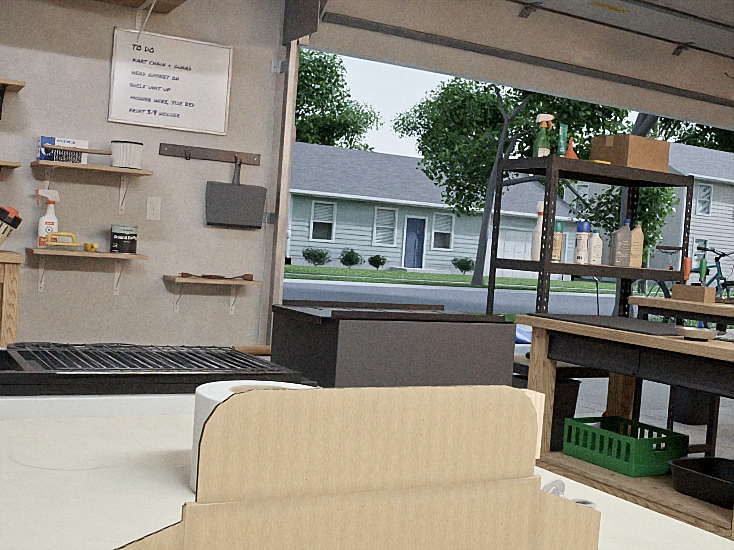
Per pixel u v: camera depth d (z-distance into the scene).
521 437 0.442
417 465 0.413
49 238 4.041
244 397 0.370
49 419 1.239
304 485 0.386
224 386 0.986
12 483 0.923
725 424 6.076
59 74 4.211
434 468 0.418
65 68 4.222
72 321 4.317
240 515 0.372
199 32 4.528
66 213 4.270
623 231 4.385
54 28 4.185
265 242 4.779
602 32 5.306
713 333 3.038
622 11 4.960
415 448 0.412
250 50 4.667
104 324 4.393
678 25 5.152
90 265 4.342
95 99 4.300
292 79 4.671
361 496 0.400
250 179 4.715
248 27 4.653
